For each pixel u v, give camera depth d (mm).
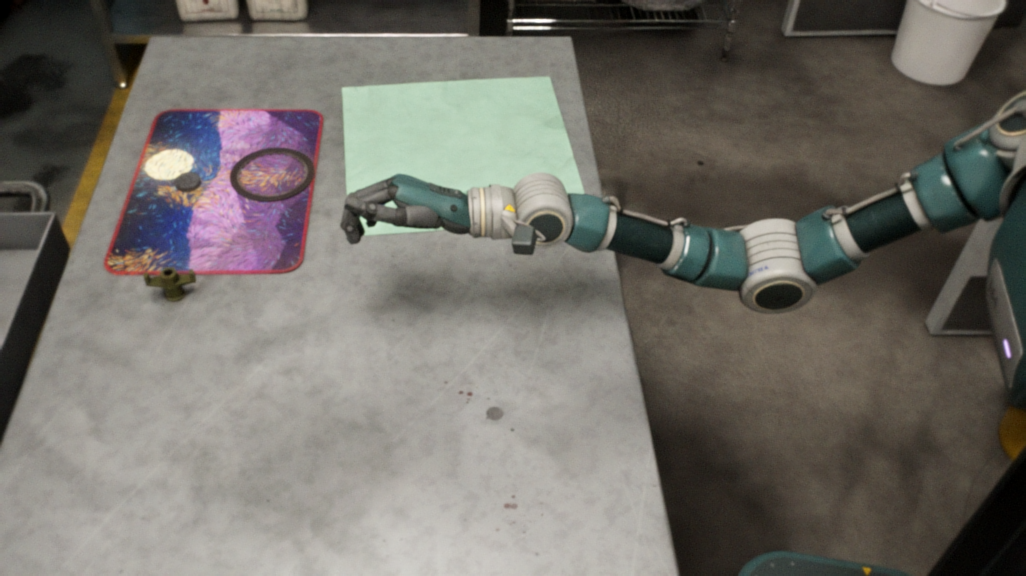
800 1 3335
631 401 1144
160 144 1441
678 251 1158
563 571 986
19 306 1210
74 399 1109
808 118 3104
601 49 3338
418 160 1445
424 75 1605
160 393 1121
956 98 3225
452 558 990
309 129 1484
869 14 3404
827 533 2040
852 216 1128
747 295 1188
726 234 1184
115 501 1018
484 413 1122
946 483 2142
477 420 1115
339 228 1333
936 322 2412
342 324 1209
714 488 2104
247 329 1196
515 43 1688
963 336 2459
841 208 1135
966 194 1031
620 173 2862
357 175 1413
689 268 1164
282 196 1368
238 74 1583
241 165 1413
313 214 1351
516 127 1514
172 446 1070
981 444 2222
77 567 964
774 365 2363
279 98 1541
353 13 3054
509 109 1547
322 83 1576
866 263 2635
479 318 1227
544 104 1561
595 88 3169
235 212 1343
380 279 1267
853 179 2893
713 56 3339
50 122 2910
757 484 2116
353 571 975
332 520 1015
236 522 1008
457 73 1614
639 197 2788
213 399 1118
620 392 1153
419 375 1157
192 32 2935
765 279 1160
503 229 1098
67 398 1109
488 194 1098
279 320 1209
